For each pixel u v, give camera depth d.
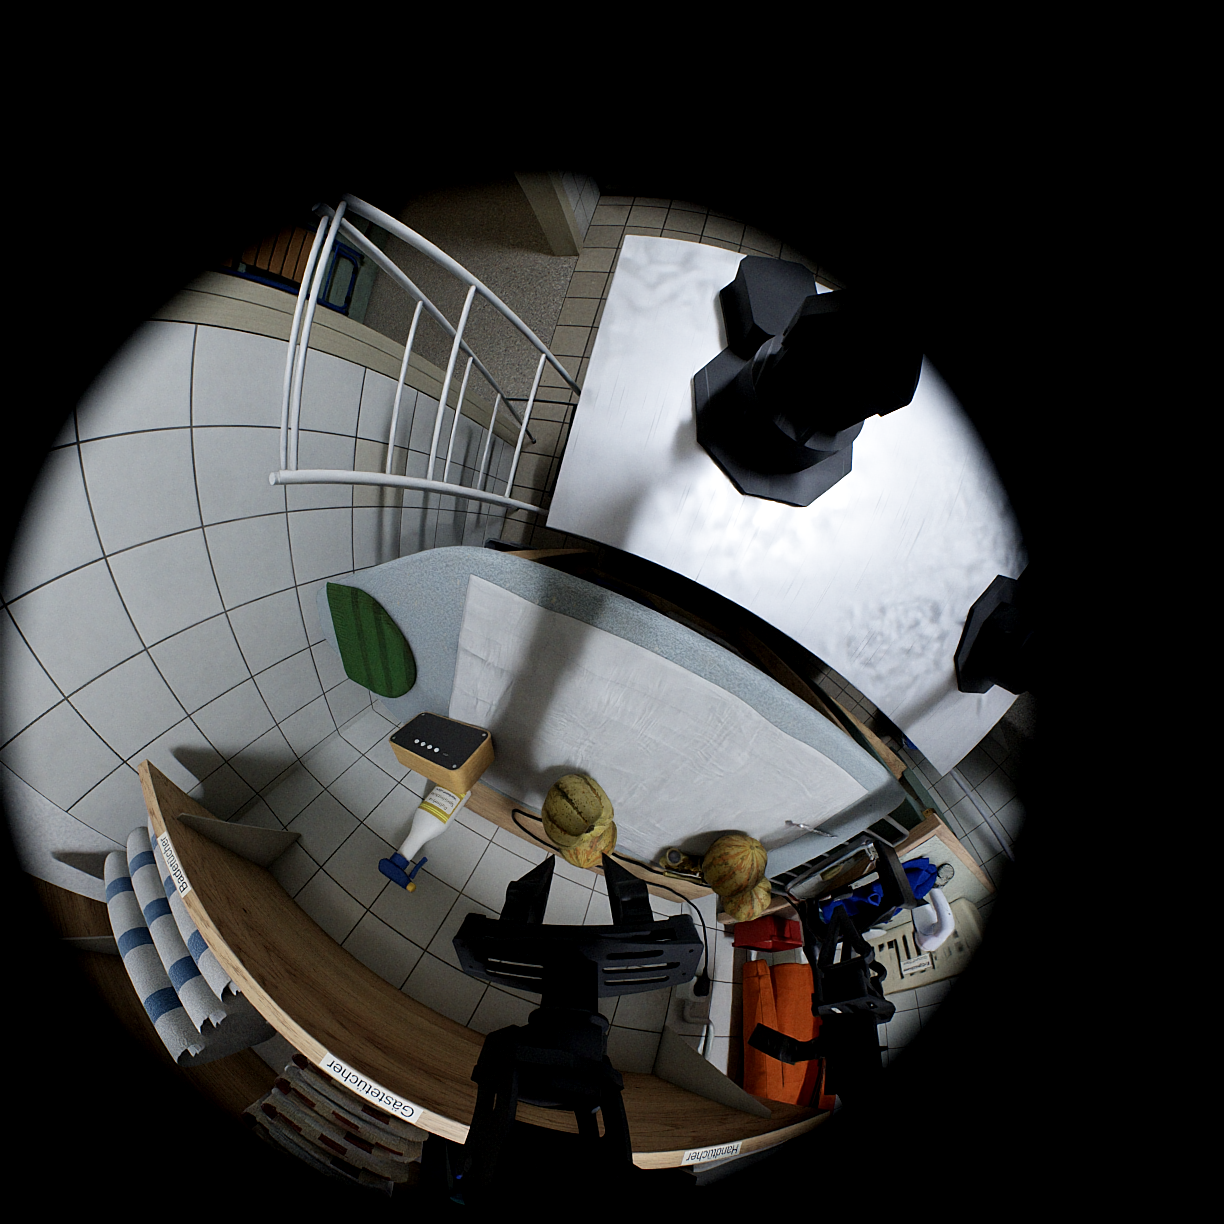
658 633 0.203
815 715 0.163
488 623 0.272
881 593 0.132
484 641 0.288
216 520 0.189
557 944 0.098
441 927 0.395
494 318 0.427
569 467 0.253
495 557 0.232
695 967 0.079
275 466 0.224
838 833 0.185
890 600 0.126
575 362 0.495
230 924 0.120
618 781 0.315
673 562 0.267
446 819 0.480
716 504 0.206
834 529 0.141
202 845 0.184
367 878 0.427
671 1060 0.166
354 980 0.213
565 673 0.265
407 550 0.617
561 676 0.269
